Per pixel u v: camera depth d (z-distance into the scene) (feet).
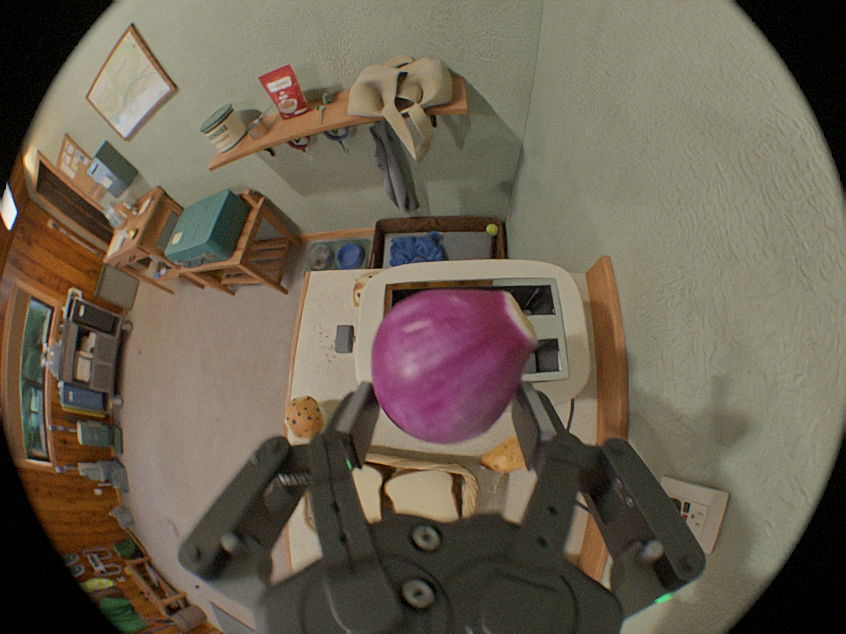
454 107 1.864
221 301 5.368
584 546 0.919
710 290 0.517
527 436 0.296
